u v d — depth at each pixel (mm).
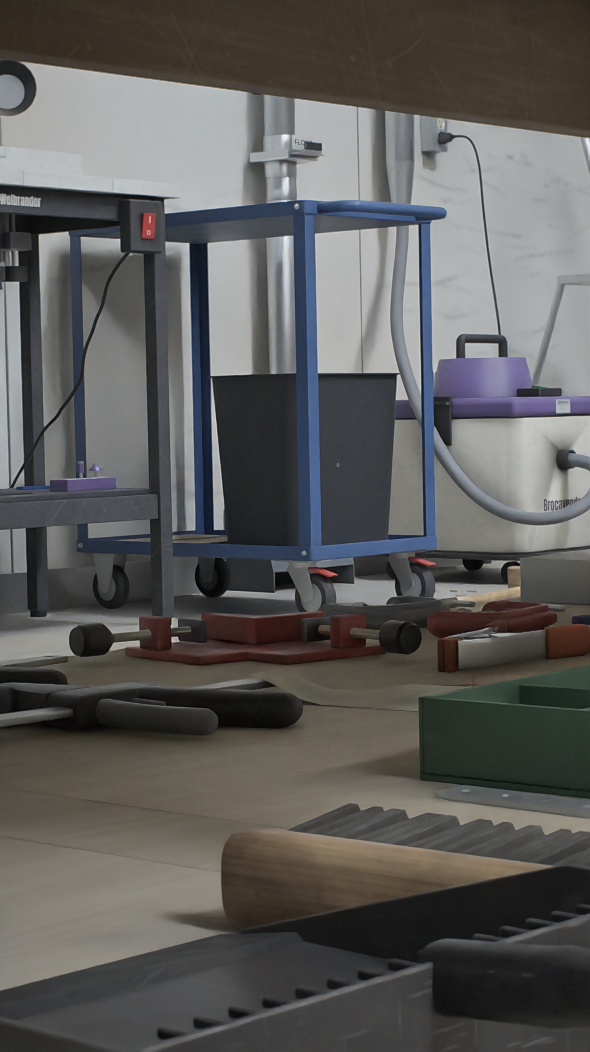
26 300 4851
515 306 6392
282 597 5275
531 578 2279
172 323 5356
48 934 873
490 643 1718
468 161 6213
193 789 1199
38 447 4873
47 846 1050
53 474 5079
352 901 828
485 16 2221
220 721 1430
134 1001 754
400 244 5859
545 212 6493
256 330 5579
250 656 1805
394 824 877
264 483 4736
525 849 829
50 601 5074
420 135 6052
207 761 1294
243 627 1860
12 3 1760
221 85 1970
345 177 5823
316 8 2031
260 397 4717
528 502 5498
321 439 4723
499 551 5506
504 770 1178
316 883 838
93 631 1785
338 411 4758
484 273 6278
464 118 2231
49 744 1373
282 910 850
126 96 5227
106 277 5191
